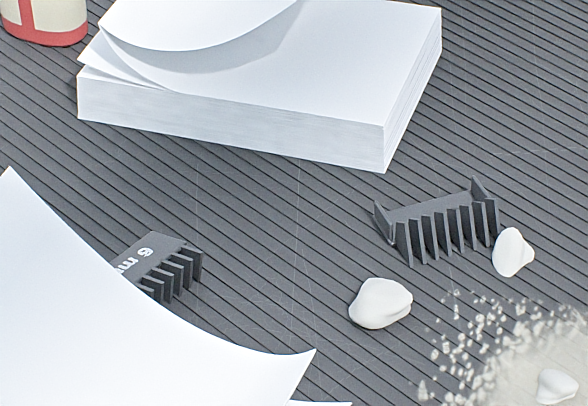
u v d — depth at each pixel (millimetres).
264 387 577
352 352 659
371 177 748
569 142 763
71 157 765
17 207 581
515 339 664
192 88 761
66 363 566
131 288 597
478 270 697
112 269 597
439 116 782
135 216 730
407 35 787
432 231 695
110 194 742
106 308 587
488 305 680
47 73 820
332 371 651
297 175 749
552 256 702
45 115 793
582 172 746
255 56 779
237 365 589
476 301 682
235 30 735
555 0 858
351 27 794
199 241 715
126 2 766
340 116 738
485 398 638
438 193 735
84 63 766
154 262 682
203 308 684
